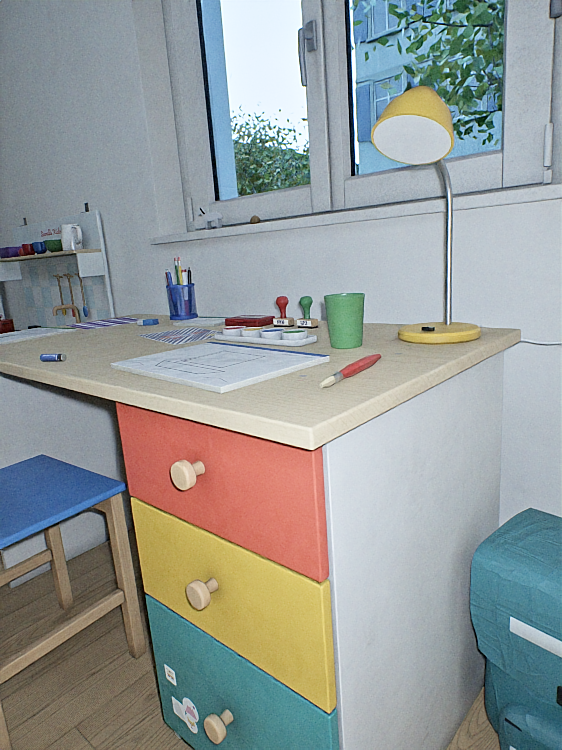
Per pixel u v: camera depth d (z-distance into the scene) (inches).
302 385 25.86
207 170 68.90
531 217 40.27
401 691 29.77
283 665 25.96
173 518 29.98
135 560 62.40
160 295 74.88
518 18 41.35
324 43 53.14
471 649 38.17
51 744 39.07
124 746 38.44
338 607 23.73
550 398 42.29
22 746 39.07
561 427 42.22
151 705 41.82
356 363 27.22
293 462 22.24
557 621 29.86
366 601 25.63
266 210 63.25
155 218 71.70
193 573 29.80
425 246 46.54
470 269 44.31
